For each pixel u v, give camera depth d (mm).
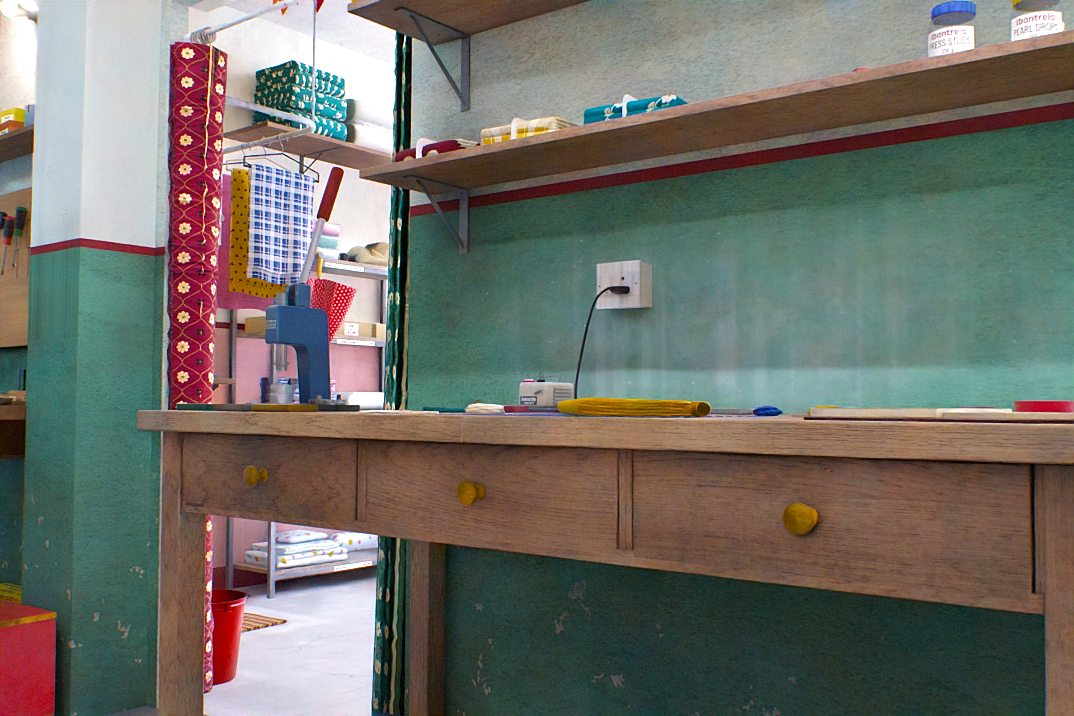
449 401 2266
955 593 955
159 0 3041
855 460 1019
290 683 3213
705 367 1876
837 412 1067
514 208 2170
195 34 2996
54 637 2781
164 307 2982
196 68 2981
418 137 2356
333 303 4483
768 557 1072
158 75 3035
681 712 1880
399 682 2358
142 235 2986
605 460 1204
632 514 1181
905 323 1653
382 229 5649
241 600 3228
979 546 943
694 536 1127
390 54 5552
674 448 1108
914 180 1652
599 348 2023
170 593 1738
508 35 2198
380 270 5166
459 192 2270
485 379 2203
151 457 2990
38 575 2919
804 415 1418
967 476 952
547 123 1891
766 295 1806
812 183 1760
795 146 1782
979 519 944
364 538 5306
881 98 1564
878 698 1658
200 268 2950
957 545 955
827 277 1738
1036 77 1455
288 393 1862
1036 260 1535
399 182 2189
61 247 2902
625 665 1959
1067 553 894
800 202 1773
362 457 1465
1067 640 891
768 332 1801
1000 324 1564
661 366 1934
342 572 5340
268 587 4607
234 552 4858
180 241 2949
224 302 4428
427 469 1381
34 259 3000
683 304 1909
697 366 1886
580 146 1873
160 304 2989
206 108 2987
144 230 2991
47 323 2937
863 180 1705
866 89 1521
